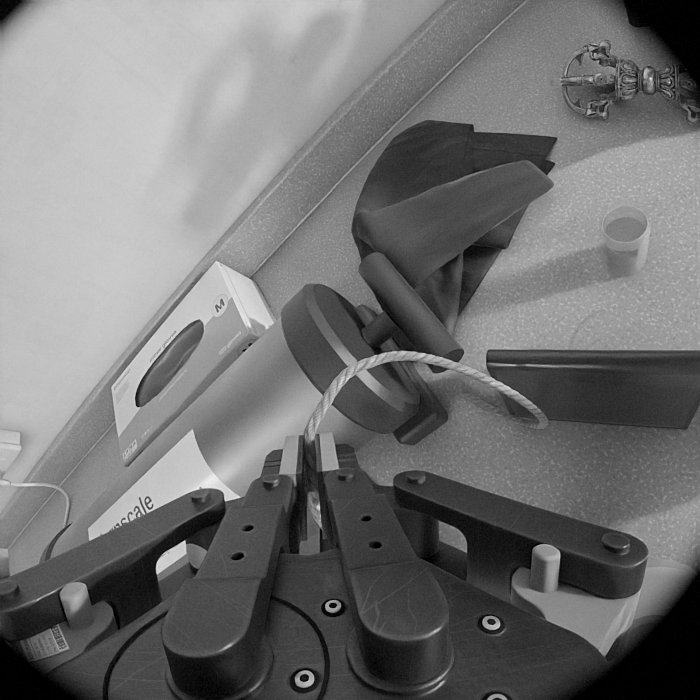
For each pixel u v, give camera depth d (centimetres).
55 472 62.9
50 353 47.5
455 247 31.5
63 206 35.9
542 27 34.8
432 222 33.5
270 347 25.6
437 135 38.0
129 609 7.4
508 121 34.3
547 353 19.5
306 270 44.2
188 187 40.2
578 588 6.3
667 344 22.5
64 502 63.5
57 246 38.4
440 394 30.7
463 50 39.0
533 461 25.4
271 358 25.1
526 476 25.3
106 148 34.0
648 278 24.2
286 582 6.6
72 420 56.4
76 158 33.4
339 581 6.6
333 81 38.2
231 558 6.6
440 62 39.2
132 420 44.7
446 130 37.6
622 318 24.6
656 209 24.9
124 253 42.4
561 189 29.6
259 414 24.8
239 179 42.0
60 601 6.3
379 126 42.2
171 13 28.4
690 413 18.5
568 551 6.4
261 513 8.0
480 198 31.4
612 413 21.1
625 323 24.4
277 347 25.2
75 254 39.9
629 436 22.4
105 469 57.8
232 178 41.5
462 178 32.8
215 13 29.7
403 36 37.3
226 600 5.1
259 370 25.5
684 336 22.0
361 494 9.5
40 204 34.7
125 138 34.1
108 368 53.7
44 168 32.7
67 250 39.2
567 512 23.2
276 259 48.0
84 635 6.0
